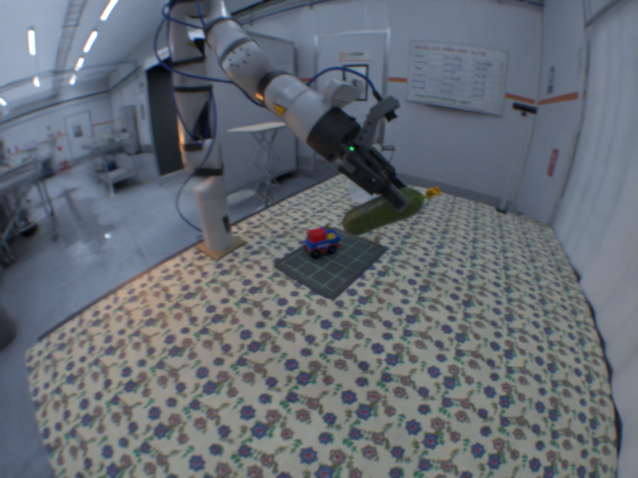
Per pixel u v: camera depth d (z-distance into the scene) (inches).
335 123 12.46
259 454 10.91
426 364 16.46
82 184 169.95
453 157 101.91
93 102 275.37
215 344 17.80
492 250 30.29
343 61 107.61
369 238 32.69
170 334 18.07
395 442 11.59
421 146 108.10
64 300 51.51
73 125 259.22
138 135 273.36
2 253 55.71
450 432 11.63
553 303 20.47
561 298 20.94
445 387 14.58
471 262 27.90
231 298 22.49
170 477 8.54
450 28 75.18
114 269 67.47
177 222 97.83
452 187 107.85
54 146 241.30
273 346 18.09
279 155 133.62
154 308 20.40
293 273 25.95
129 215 104.95
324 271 26.34
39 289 52.76
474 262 27.89
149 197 126.33
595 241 21.62
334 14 96.82
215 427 12.05
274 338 18.77
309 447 11.51
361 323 20.30
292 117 13.09
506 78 72.67
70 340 15.02
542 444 8.94
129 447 9.34
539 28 53.58
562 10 31.95
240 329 19.35
